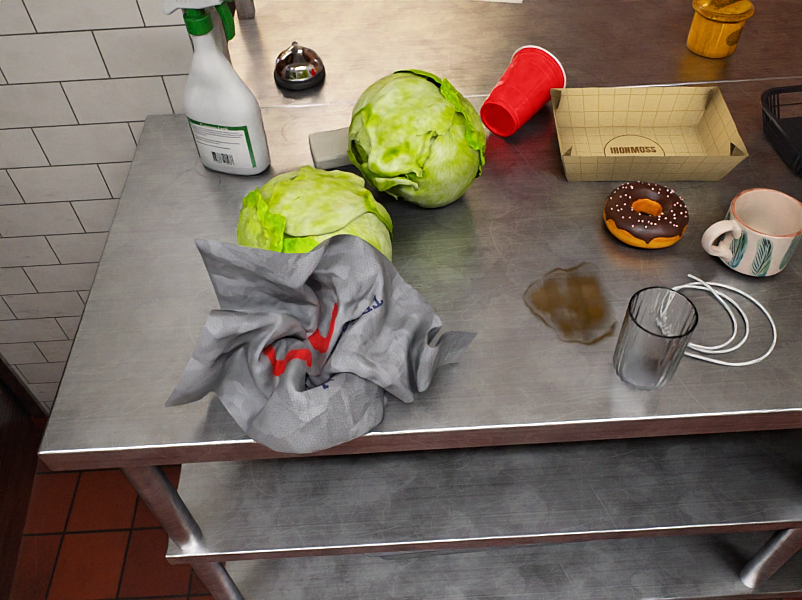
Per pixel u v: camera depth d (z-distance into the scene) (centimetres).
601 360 76.9
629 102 102.0
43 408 172.9
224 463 111.4
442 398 74.4
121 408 75.1
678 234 85.1
